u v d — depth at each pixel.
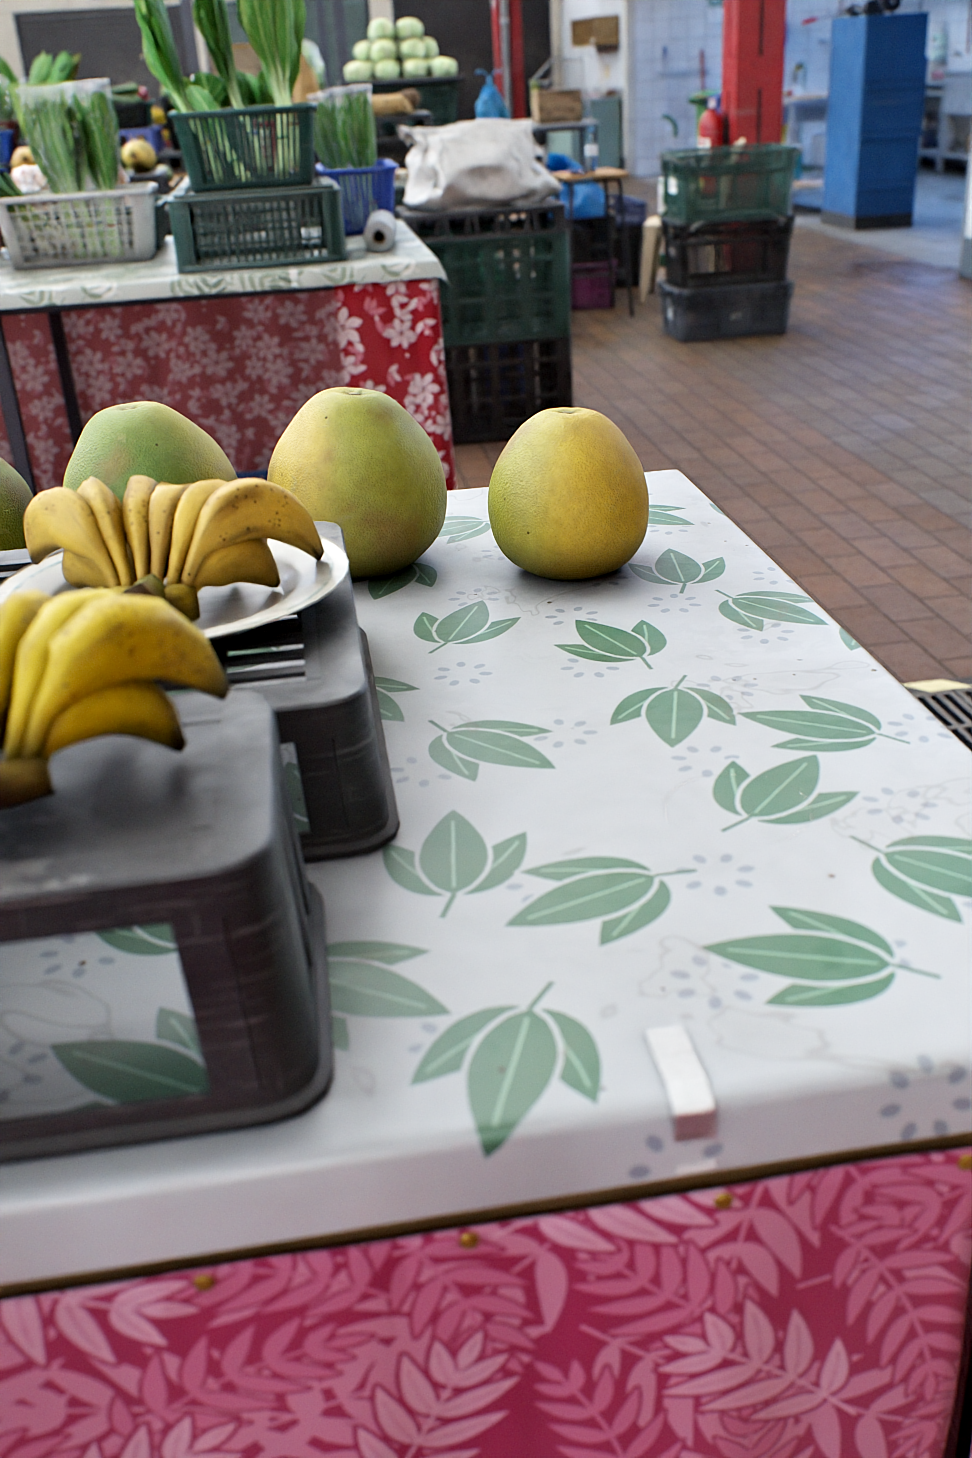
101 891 0.535
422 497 1.170
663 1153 0.589
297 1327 0.602
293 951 0.582
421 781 0.859
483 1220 0.602
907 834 0.771
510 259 4.863
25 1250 0.558
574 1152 0.583
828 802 0.808
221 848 0.553
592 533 1.121
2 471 1.181
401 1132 0.578
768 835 0.778
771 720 0.910
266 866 0.554
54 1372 0.592
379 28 7.173
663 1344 0.643
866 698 0.932
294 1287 0.592
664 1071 0.599
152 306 3.999
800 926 0.696
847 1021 0.627
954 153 13.717
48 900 0.533
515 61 16.414
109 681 0.576
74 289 3.055
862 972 0.659
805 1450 0.697
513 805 0.825
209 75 3.513
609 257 7.493
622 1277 0.619
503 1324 0.621
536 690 0.973
